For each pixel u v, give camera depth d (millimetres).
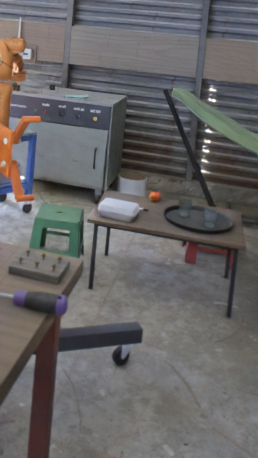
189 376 2071
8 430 1721
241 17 4263
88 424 1777
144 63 4387
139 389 1971
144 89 4501
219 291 2780
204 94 4366
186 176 4340
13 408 1819
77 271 1159
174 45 4315
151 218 2721
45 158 3999
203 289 2787
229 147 4315
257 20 4215
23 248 1234
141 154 4511
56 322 1151
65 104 3940
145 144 4498
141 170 4541
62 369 2046
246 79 4178
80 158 3926
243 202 4229
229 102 4312
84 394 1919
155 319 2457
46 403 1161
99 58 4488
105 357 2143
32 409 1171
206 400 1944
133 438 1734
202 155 4378
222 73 4225
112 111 3863
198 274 2955
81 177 3931
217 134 4335
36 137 3619
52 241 3224
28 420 1771
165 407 1889
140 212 2796
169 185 4380
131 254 3138
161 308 2559
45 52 4614
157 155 4479
